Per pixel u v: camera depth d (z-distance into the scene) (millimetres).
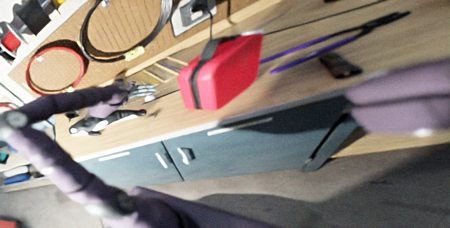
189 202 393
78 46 881
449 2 373
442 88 194
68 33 832
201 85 481
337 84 409
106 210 334
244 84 514
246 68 472
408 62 359
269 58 537
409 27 389
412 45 370
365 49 415
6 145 1930
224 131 591
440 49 343
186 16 713
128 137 728
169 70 788
